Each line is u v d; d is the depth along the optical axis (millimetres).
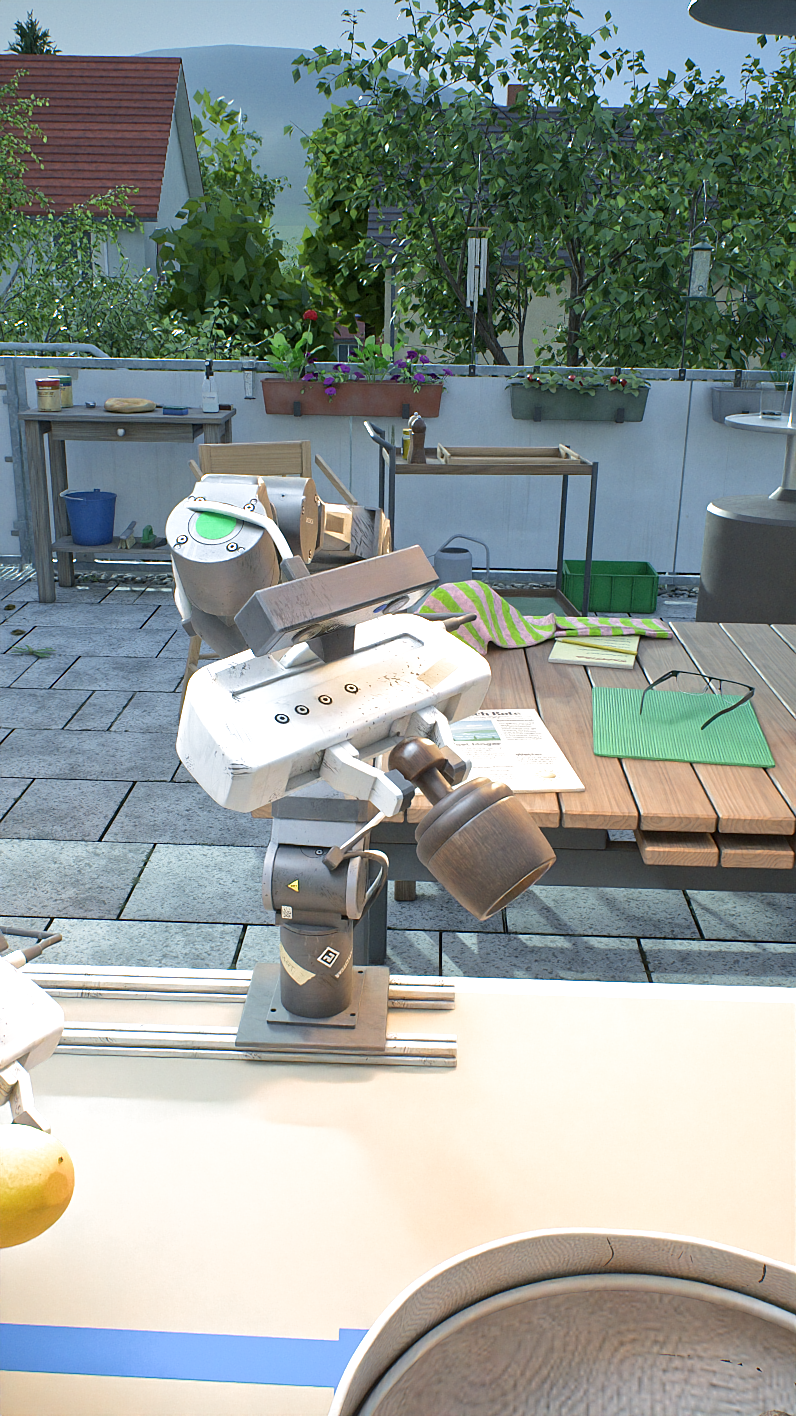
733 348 11068
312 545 808
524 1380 676
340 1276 829
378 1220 878
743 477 5626
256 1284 821
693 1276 669
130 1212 882
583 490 5674
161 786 3495
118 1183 910
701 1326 680
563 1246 657
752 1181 923
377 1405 593
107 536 5444
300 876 1027
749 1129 980
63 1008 1125
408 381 5478
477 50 11640
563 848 1659
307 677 700
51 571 5392
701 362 11118
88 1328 784
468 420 5590
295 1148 950
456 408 5575
